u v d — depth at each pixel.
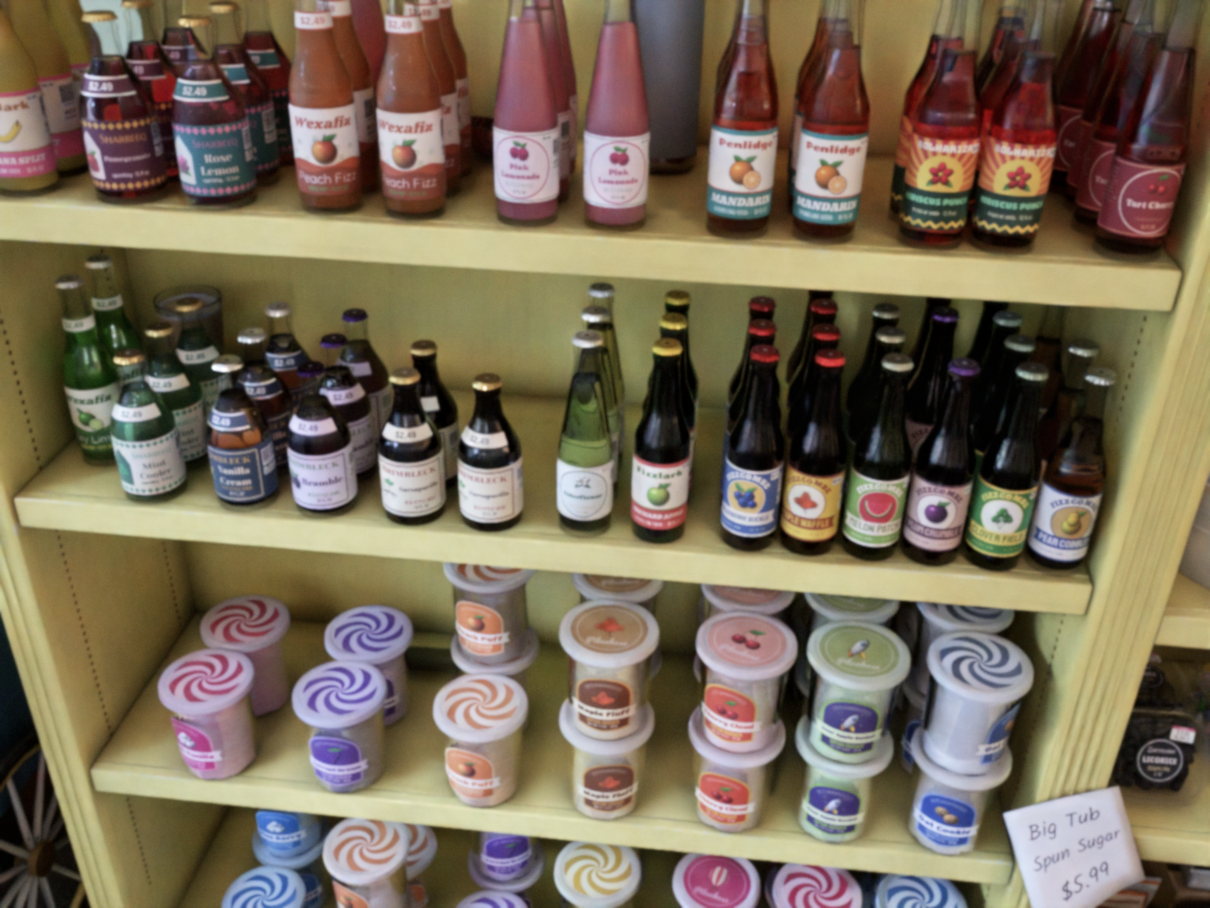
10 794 1.762
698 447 1.476
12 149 1.140
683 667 1.763
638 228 1.127
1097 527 1.245
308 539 1.322
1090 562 1.259
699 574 1.285
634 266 1.114
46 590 1.428
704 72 1.355
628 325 1.527
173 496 1.350
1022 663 1.360
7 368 1.316
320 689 1.500
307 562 1.784
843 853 1.477
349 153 1.119
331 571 1.788
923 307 1.469
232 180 1.135
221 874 1.931
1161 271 1.060
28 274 1.342
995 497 1.212
